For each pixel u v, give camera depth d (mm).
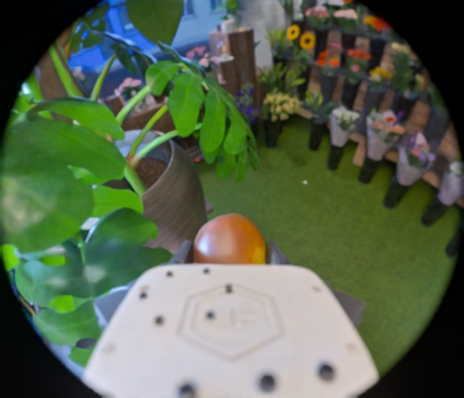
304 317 75
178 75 241
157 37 514
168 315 76
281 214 1738
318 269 1378
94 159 137
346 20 1595
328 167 1999
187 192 376
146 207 318
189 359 57
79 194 119
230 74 1895
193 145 2573
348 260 1386
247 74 2074
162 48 303
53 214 106
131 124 1688
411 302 1121
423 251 1334
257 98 2449
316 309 80
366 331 1082
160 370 53
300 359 57
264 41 2439
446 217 1464
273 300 86
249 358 57
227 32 1744
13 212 94
